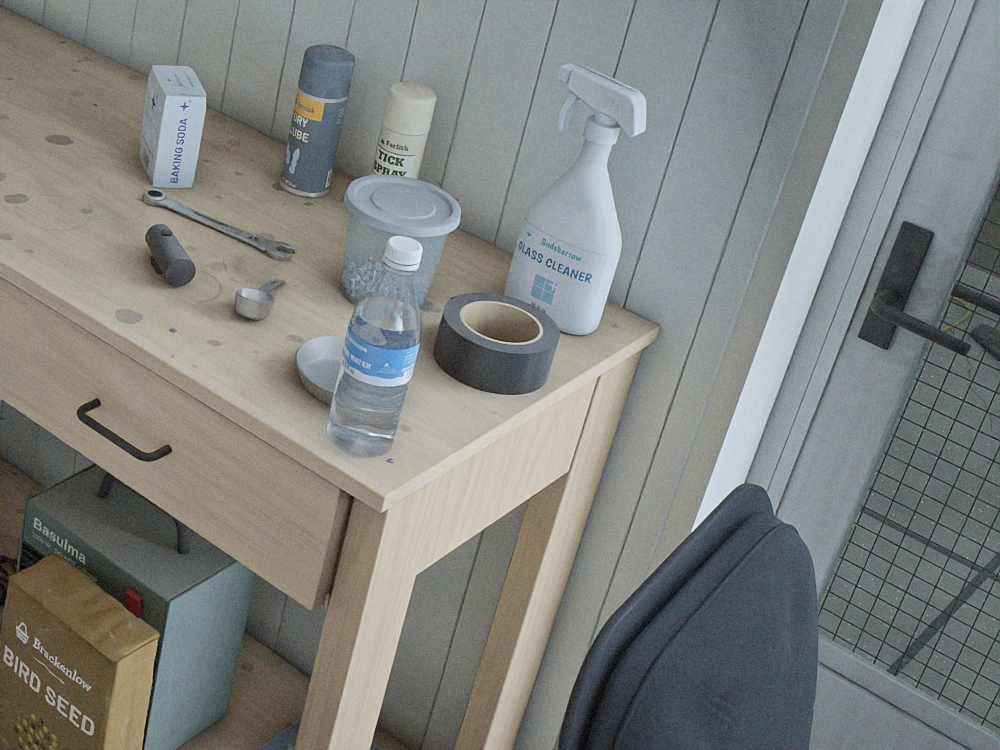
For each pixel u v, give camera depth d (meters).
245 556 1.690
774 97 1.689
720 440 1.839
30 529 2.192
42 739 2.100
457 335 1.694
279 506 1.636
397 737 2.309
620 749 1.247
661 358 1.859
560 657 2.073
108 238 1.890
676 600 1.333
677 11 1.735
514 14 1.870
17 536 2.591
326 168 2.013
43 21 2.415
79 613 2.022
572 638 2.052
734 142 1.731
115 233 1.902
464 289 1.871
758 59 1.689
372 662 1.700
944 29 1.674
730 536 1.418
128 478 1.785
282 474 1.621
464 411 1.660
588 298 1.779
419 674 2.247
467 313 1.746
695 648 1.301
